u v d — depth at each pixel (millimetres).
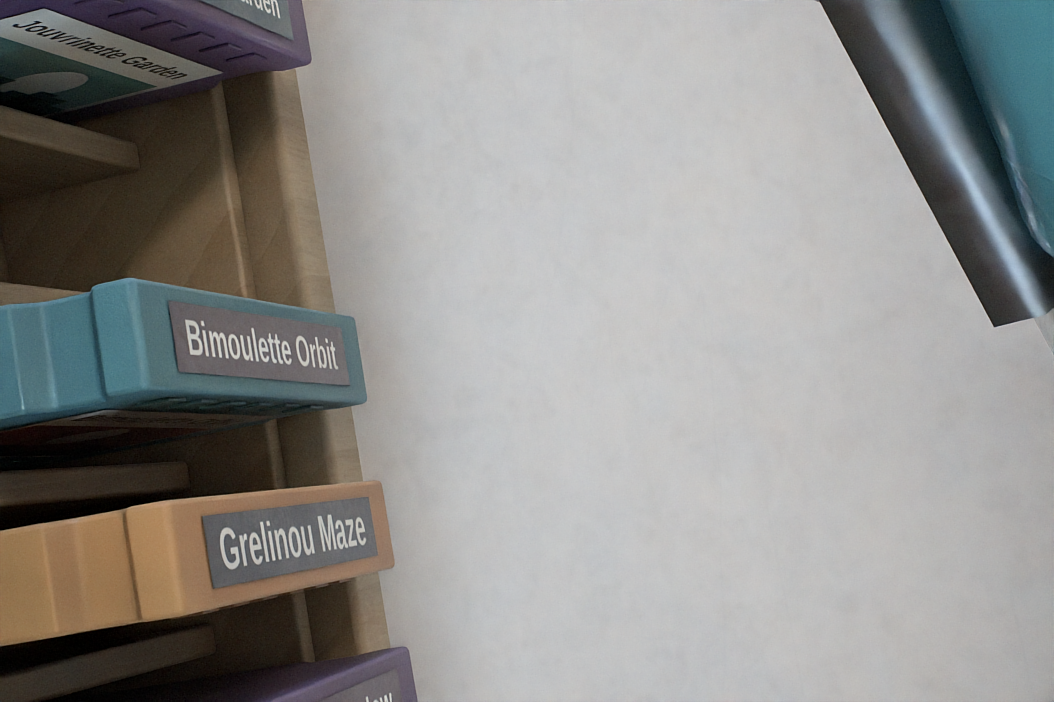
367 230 416
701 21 397
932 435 382
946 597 381
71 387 290
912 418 383
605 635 400
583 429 402
